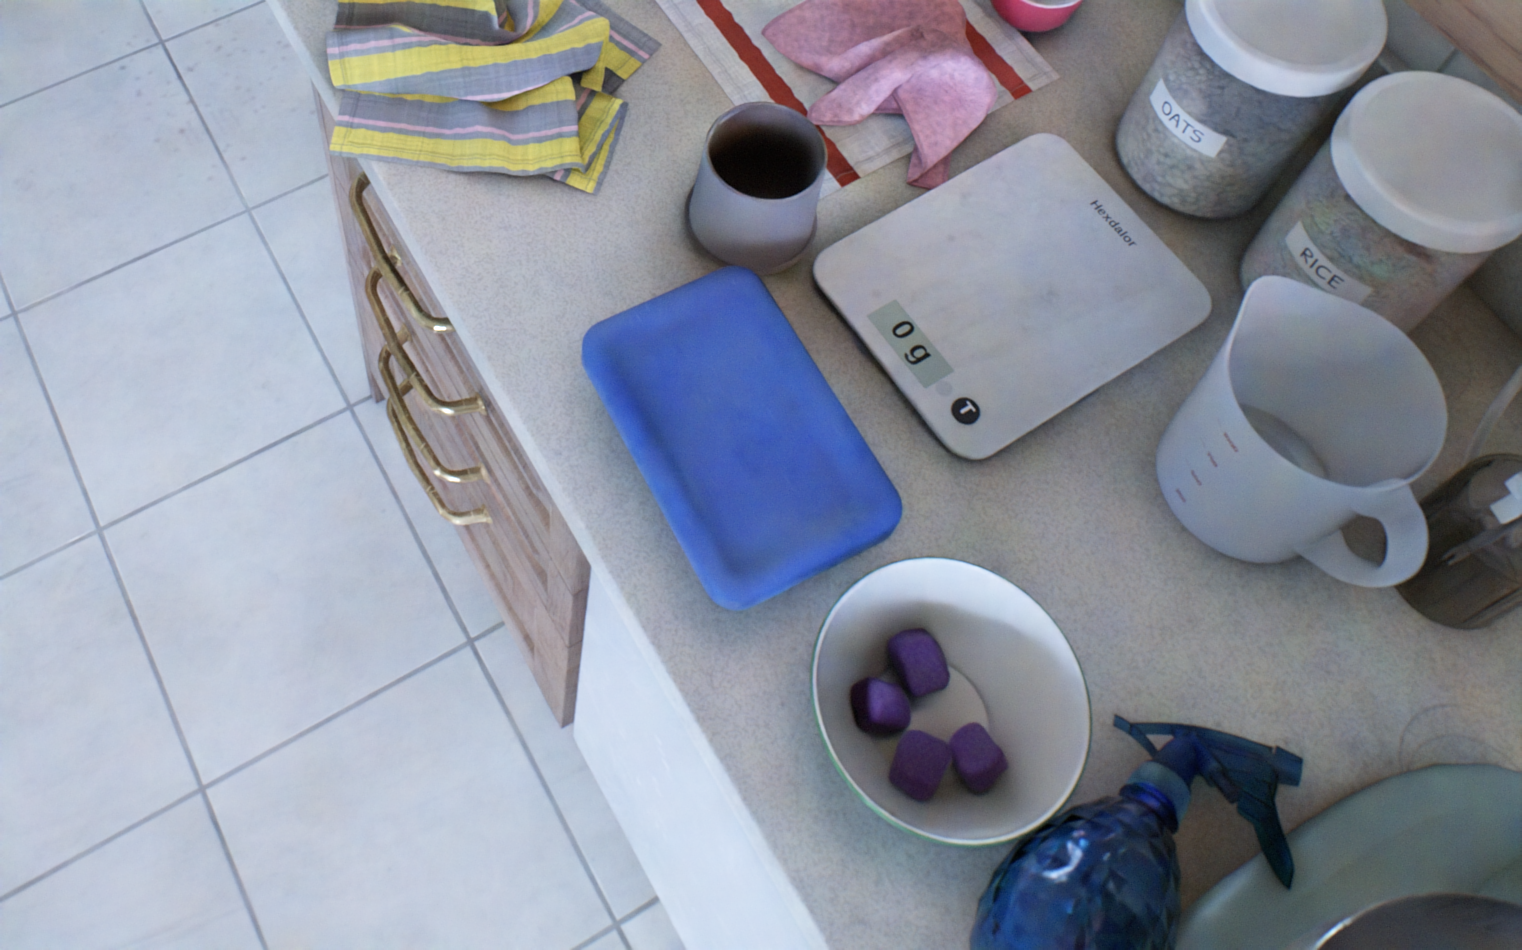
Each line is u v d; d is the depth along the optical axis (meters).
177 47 2.315
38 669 1.789
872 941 0.830
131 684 1.780
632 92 1.155
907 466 0.986
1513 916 0.681
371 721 1.757
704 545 0.887
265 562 1.863
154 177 2.181
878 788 0.851
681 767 1.190
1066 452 0.991
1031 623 0.877
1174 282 1.043
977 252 1.056
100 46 2.316
